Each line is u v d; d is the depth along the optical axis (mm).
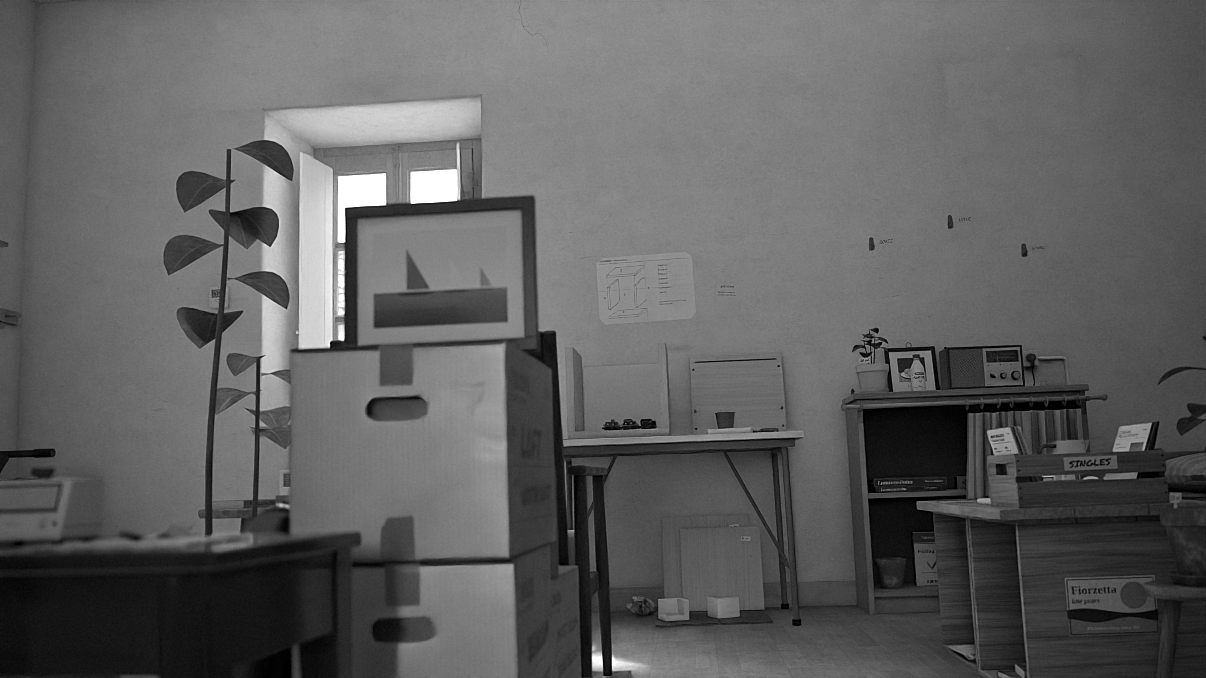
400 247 1652
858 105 4671
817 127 4673
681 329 4604
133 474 4718
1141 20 4619
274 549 1043
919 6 4708
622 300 4641
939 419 4440
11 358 4770
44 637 960
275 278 2676
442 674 1422
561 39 4823
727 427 4325
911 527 4392
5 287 4749
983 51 4657
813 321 4563
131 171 4910
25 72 4961
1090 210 4529
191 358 4767
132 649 946
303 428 1480
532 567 1600
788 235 4620
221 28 4967
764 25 4754
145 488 4705
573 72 4797
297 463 1474
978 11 4683
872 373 4269
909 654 3147
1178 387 4403
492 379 1460
